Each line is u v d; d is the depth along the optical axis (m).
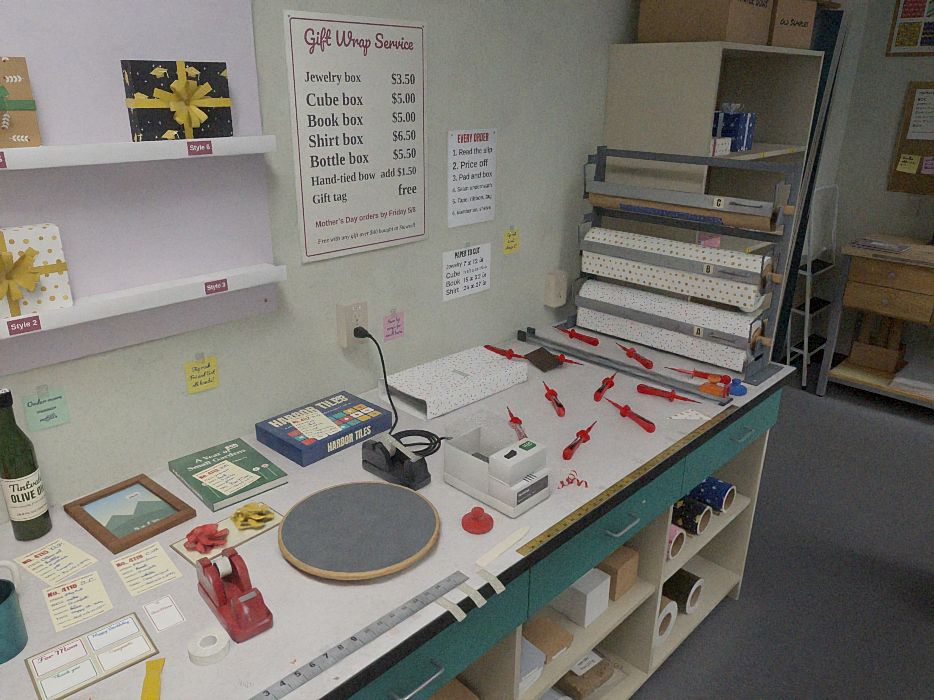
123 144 1.285
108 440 1.506
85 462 1.483
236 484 1.496
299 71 1.597
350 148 1.748
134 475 1.568
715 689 2.175
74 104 1.288
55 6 1.229
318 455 1.631
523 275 2.385
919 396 3.847
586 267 2.436
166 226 1.466
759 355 2.193
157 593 1.211
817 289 4.612
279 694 1.014
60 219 1.320
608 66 2.426
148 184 1.418
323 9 1.608
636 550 2.000
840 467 3.441
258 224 1.615
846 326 4.545
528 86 2.164
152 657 1.078
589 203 2.554
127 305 1.364
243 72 1.499
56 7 1.231
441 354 2.192
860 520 3.026
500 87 2.078
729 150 2.480
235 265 1.600
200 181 1.493
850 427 3.843
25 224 1.281
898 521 3.022
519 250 2.335
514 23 2.052
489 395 1.974
